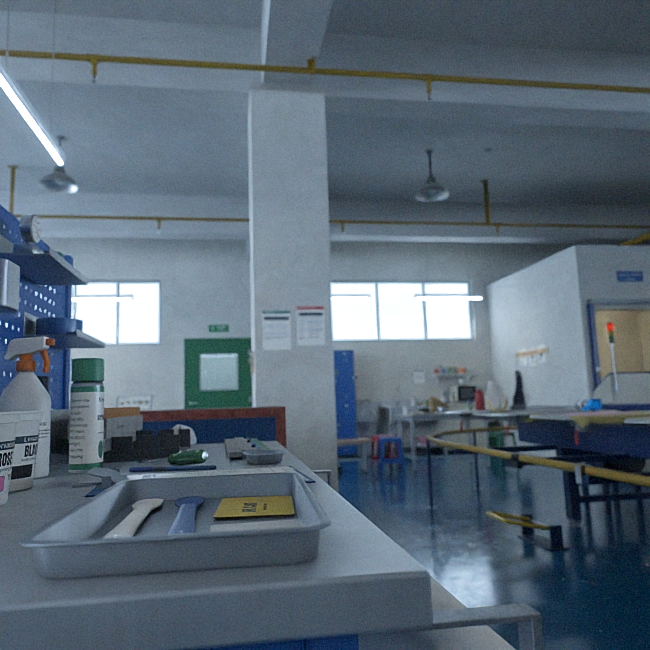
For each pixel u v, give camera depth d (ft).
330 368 13.850
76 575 1.365
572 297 26.382
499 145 23.027
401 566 1.391
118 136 21.241
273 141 14.439
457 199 29.163
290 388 13.637
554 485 19.715
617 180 27.242
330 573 1.353
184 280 32.573
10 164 23.357
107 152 22.541
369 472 24.839
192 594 1.263
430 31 15.728
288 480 2.514
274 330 13.762
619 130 22.041
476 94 16.063
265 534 1.393
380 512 15.961
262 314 13.772
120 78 14.573
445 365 34.218
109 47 14.643
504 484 20.289
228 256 33.150
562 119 17.111
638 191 28.831
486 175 26.114
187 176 25.150
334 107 15.991
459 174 25.896
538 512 15.284
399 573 1.342
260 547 1.415
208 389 31.918
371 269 34.356
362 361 33.484
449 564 10.785
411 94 15.757
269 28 12.551
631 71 16.959
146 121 20.191
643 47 16.768
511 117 16.888
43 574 1.360
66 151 22.341
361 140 22.197
